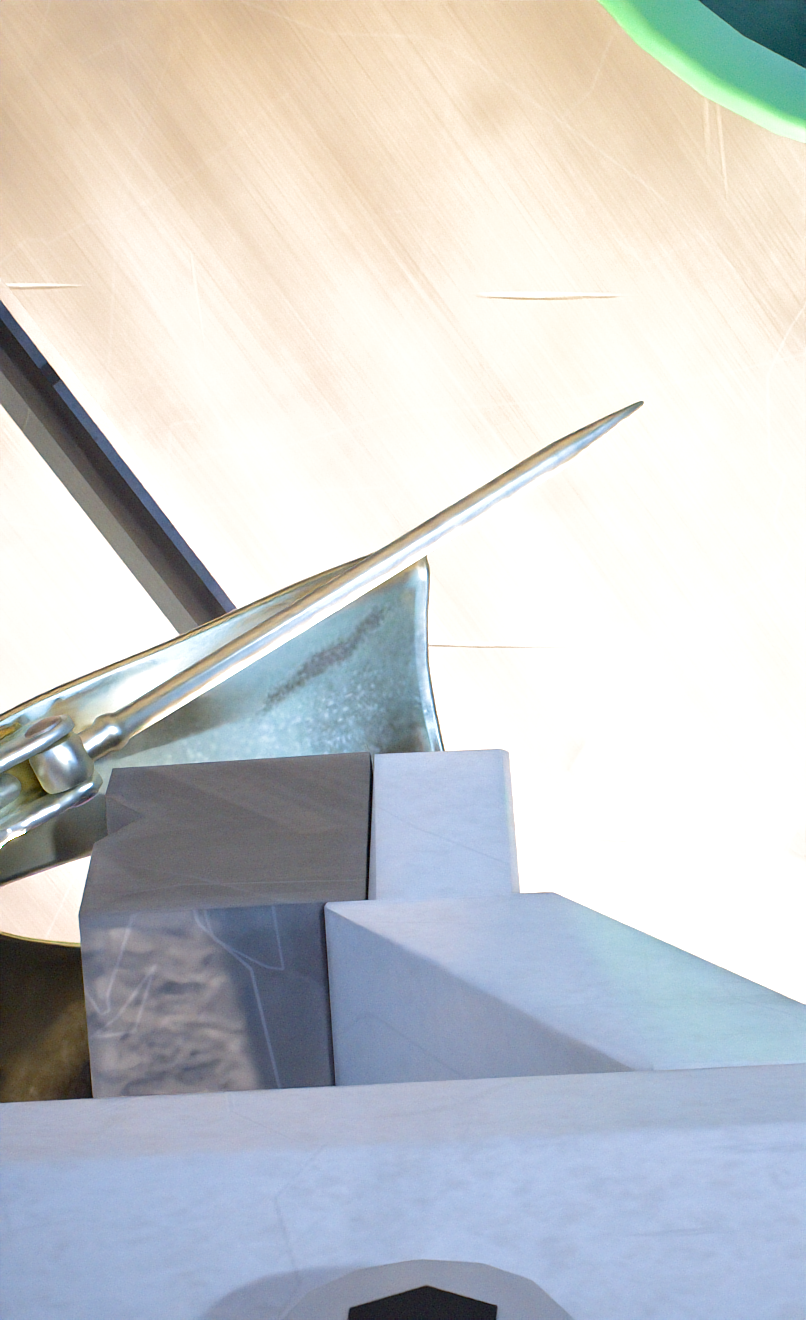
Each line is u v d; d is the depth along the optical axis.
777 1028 0.099
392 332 0.399
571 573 0.410
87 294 0.395
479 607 0.411
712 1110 0.077
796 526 0.411
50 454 0.401
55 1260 0.071
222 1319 0.068
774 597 0.413
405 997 0.108
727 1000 0.102
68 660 0.409
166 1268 0.070
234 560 0.407
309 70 0.389
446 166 0.394
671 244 0.398
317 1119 0.077
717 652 0.415
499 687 0.414
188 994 0.113
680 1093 0.078
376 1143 0.075
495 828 0.118
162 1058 0.114
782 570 0.412
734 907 0.426
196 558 1.167
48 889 0.418
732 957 0.428
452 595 0.410
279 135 0.391
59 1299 0.069
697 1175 0.073
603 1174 0.074
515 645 0.413
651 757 0.418
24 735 0.128
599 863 0.422
